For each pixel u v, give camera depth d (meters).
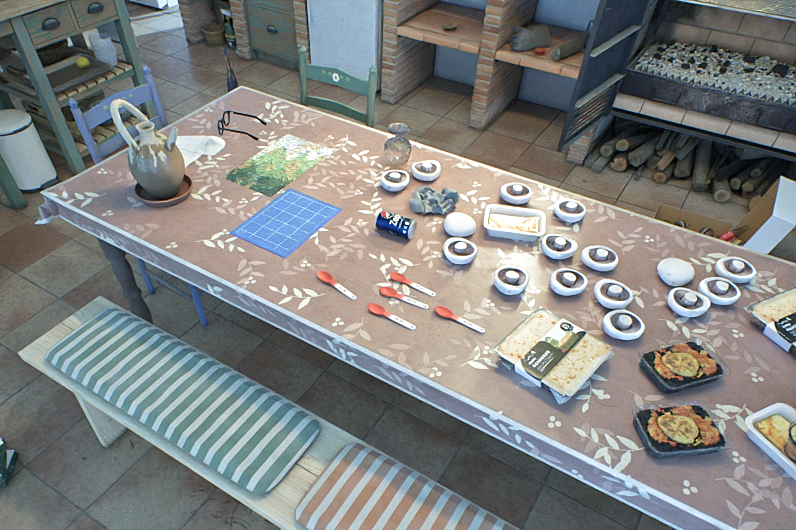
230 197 1.872
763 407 1.330
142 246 1.714
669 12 3.143
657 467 1.218
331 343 1.498
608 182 3.315
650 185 3.296
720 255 1.689
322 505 1.438
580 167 3.420
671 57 3.025
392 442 2.135
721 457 1.240
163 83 4.116
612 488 1.253
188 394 1.654
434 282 1.605
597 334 1.478
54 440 2.130
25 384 2.303
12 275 2.736
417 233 1.754
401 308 1.535
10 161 3.033
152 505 1.961
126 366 1.723
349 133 2.151
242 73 4.239
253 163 2.007
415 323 1.498
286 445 1.553
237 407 1.626
